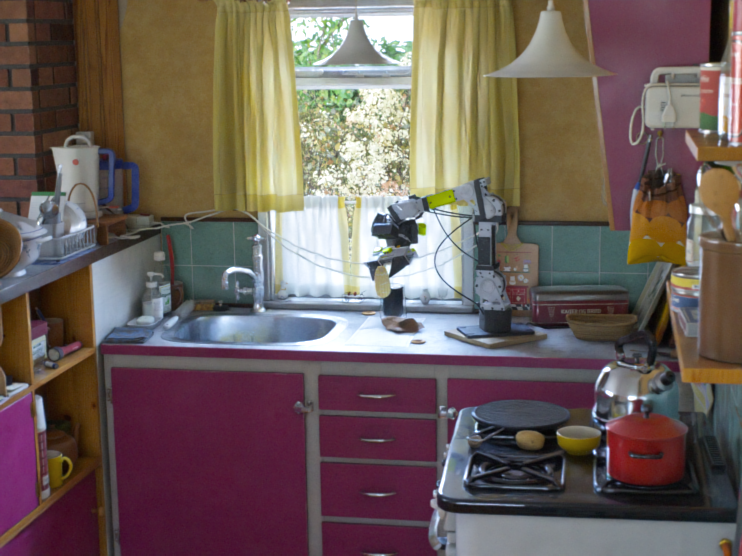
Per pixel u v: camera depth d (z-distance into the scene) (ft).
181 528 13.185
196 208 14.547
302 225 14.459
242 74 13.946
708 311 5.676
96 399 12.974
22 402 11.353
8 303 11.423
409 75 14.152
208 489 13.051
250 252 14.497
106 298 13.165
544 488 8.508
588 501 8.327
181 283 14.491
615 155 10.707
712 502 8.273
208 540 13.153
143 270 14.180
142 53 14.338
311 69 14.379
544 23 8.519
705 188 5.376
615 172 10.732
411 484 12.643
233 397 12.822
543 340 12.830
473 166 13.565
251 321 14.159
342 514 12.833
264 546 13.051
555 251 13.865
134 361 13.009
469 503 8.383
